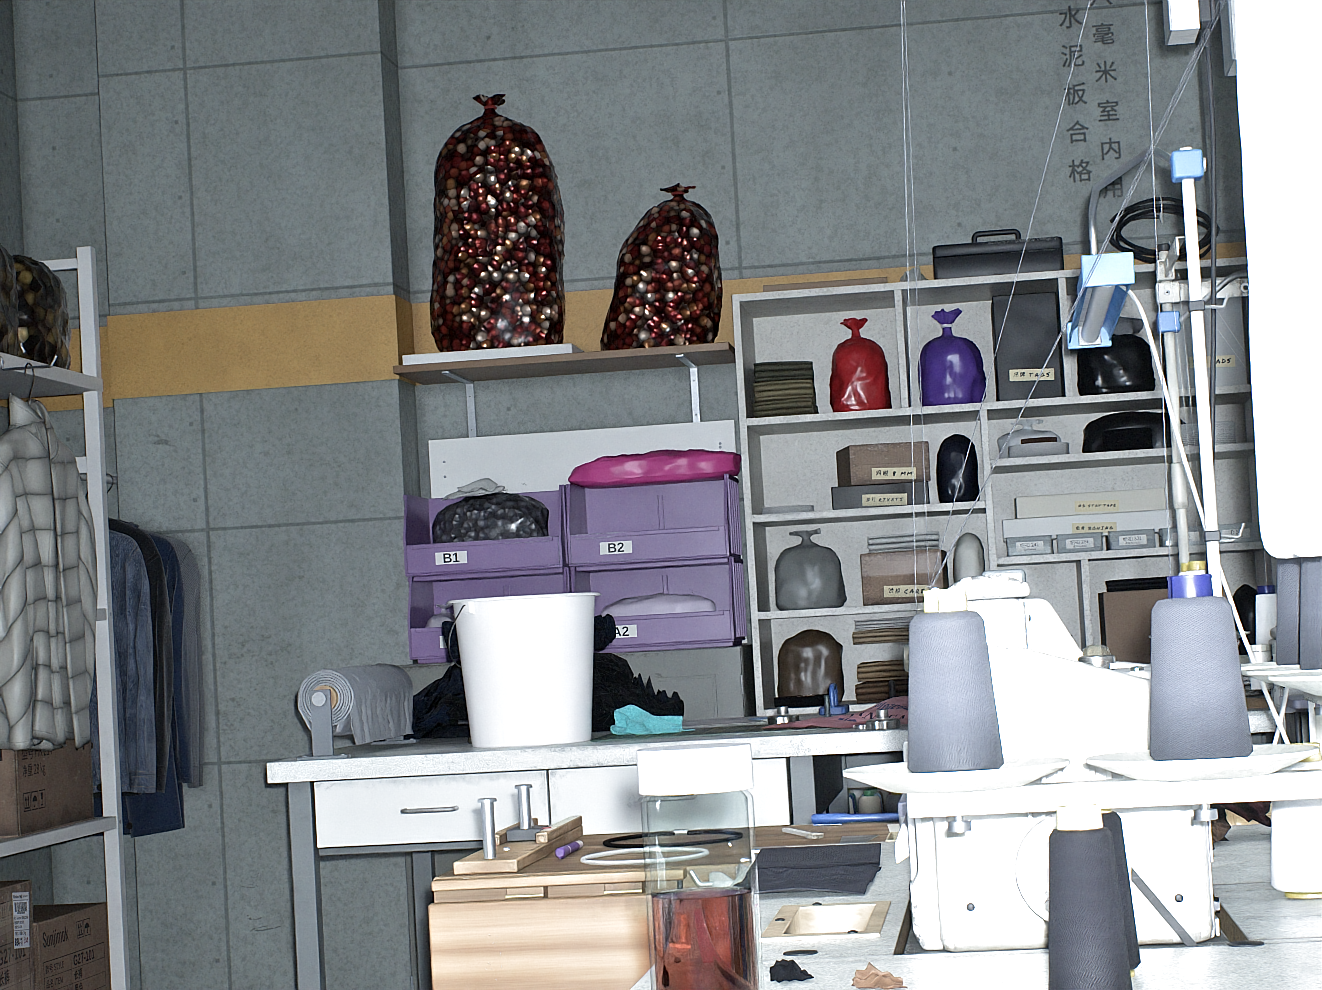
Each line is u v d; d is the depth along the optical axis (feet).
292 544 22.112
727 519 20.939
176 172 22.379
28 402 18.615
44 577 18.340
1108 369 20.826
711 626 20.884
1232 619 5.009
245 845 22.056
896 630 20.871
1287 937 5.709
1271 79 5.018
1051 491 21.880
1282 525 5.016
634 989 5.491
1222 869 7.214
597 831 14.515
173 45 22.430
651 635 20.943
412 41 22.836
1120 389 20.820
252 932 22.017
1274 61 5.023
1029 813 5.737
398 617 21.968
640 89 22.558
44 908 19.972
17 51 23.297
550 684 14.917
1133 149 21.995
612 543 21.014
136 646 20.673
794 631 22.107
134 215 22.411
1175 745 4.960
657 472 21.350
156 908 22.132
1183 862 5.733
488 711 14.968
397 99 22.724
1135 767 4.885
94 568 19.137
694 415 22.353
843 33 22.352
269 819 22.038
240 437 22.209
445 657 21.155
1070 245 22.029
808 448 22.157
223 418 22.235
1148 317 21.837
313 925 14.692
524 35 22.709
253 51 22.336
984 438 20.753
